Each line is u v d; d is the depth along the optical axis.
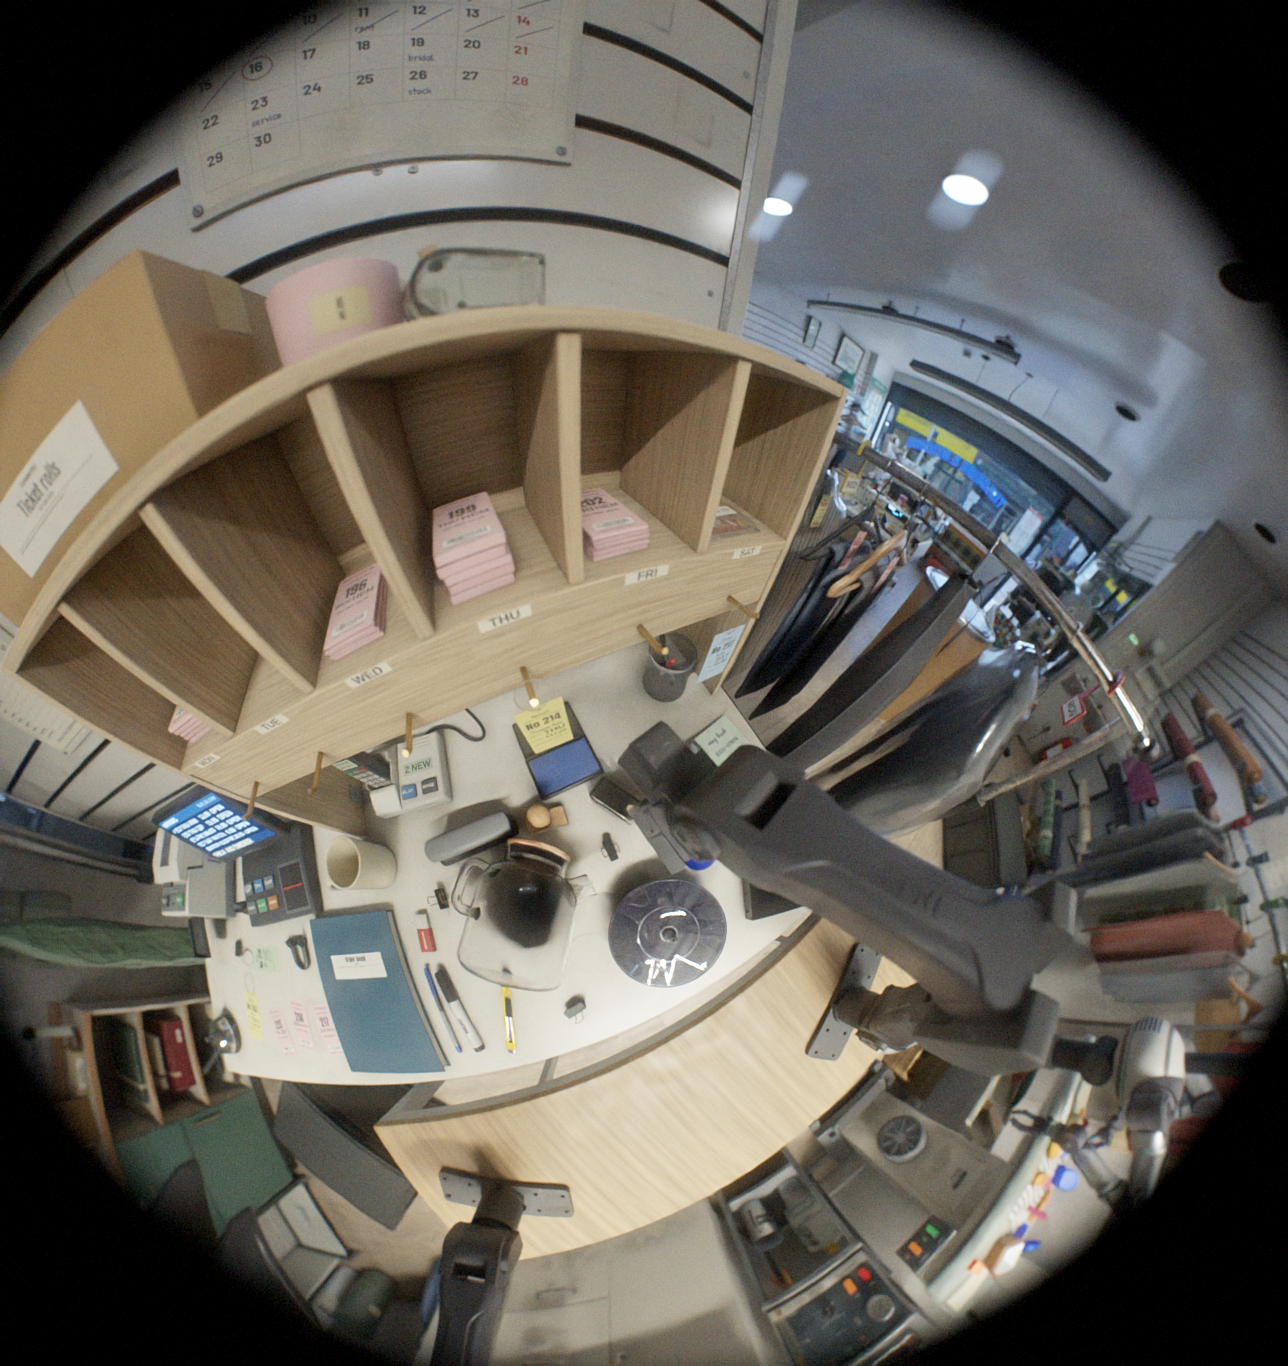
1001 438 1.587
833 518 0.636
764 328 1.827
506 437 0.219
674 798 0.222
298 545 0.135
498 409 0.193
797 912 0.337
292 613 0.126
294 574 0.130
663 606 0.284
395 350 0.053
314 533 0.158
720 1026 0.217
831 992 0.230
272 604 0.105
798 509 0.260
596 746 0.490
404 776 0.382
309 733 0.156
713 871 0.382
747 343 0.108
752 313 1.658
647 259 0.120
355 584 0.188
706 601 0.313
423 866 0.333
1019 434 1.305
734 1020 0.222
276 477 0.098
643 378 0.199
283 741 0.140
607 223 0.085
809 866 0.120
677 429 0.200
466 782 0.427
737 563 0.286
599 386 0.216
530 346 0.113
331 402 0.053
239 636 0.124
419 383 0.138
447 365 0.138
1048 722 1.233
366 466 0.091
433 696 0.217
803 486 0.241
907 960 0.069
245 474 0.066
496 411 0.194
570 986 0.264
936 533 3.052
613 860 0.373
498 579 0.203
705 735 0.504
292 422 0.090
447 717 0.489
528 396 0.150
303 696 0.136
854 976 0.235
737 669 1.087
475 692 0.242
